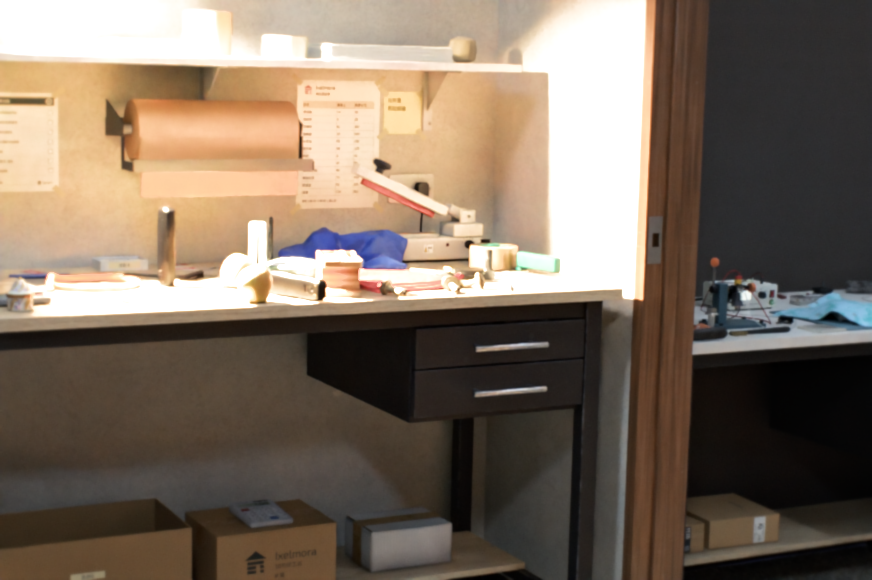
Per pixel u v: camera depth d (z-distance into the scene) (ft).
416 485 12.987
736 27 13.824
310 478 12.544
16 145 11.161
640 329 11.117
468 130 12.769
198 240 11.864
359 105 12.305
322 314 10.025
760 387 14.476
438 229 12.765
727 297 12.302
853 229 14.726
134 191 11.593
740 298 12.402
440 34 12.543
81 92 11.322
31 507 11.559
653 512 11.356
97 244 11.521
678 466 11.415
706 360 11.813
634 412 11.226
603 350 11.596
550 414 12.298
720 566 14.533
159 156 11.051
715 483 14.389
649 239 11.036
